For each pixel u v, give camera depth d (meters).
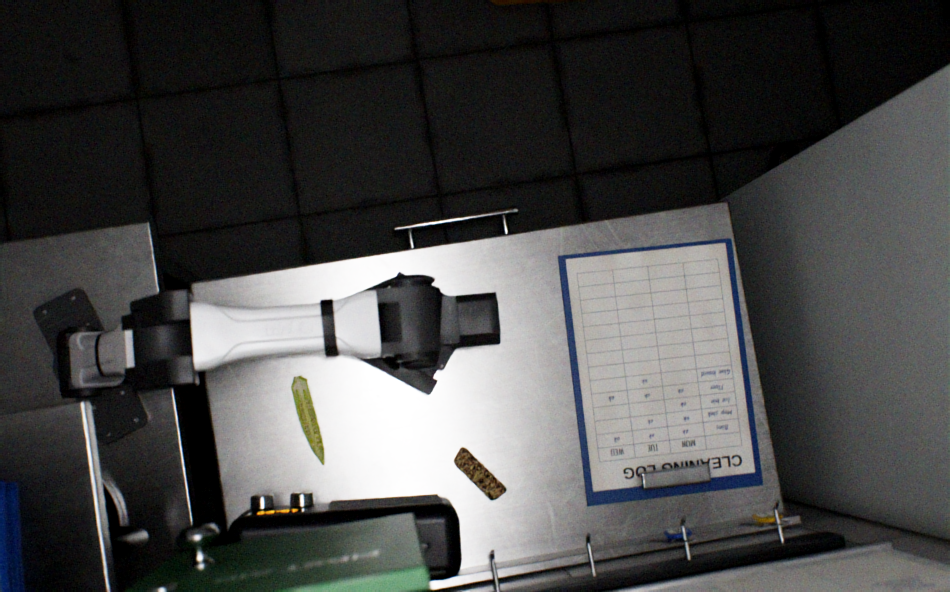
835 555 1.120
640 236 1.483
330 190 2.444
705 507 1.459
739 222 1.656
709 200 2.503
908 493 1.244
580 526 1.445
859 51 2.558
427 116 2.473
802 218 1.419
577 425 1.456
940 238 1.089
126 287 1.508
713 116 2.520
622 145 2.500
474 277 1.462
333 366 1.440
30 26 2.427
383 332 1.144
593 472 1.447
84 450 1.039
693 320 1.474
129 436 1.492
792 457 1.591
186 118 2.435
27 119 2.410
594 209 2.483
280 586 0.730
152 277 1.512
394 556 0.781
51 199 2.399
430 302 1.144
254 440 1.424
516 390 1.454
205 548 0.906
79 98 2.422
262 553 0.923
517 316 1.462
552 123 2.492
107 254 1.510
